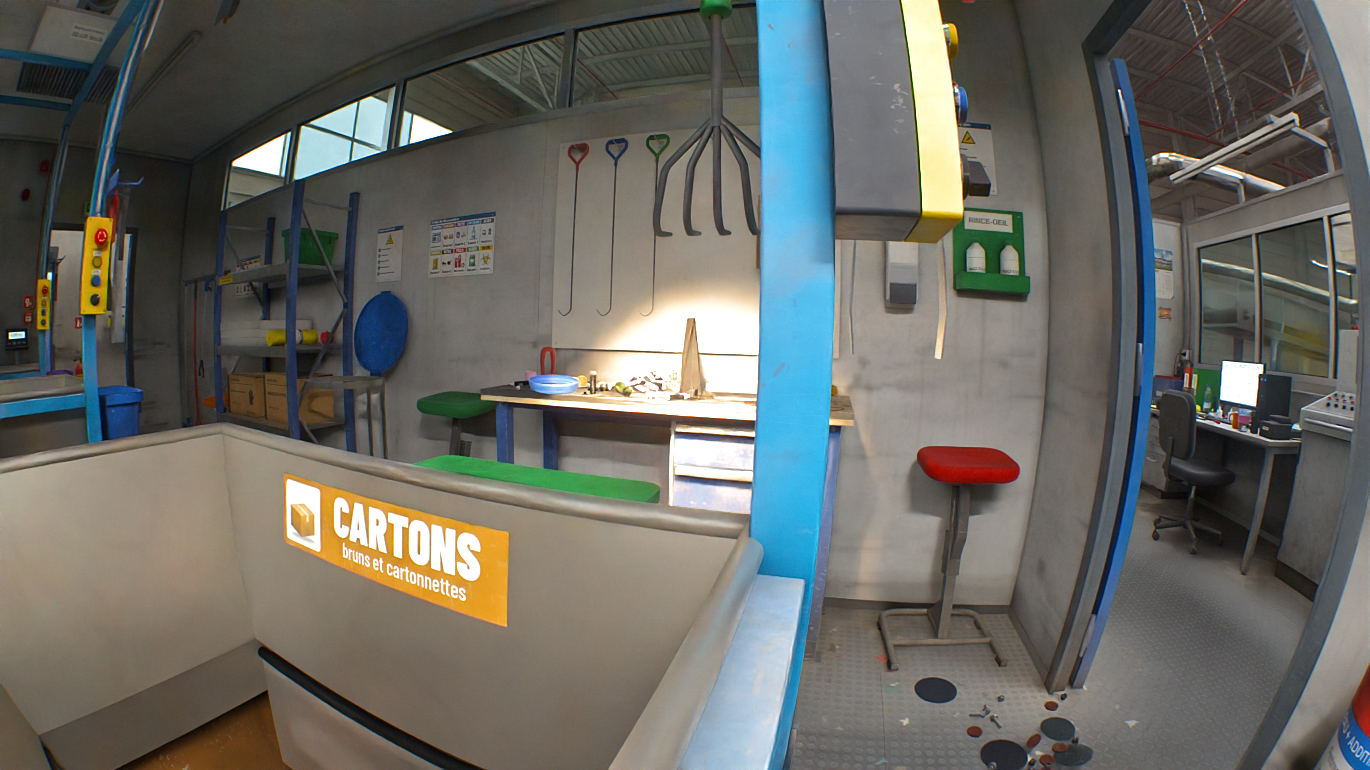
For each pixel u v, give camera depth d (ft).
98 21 2.859
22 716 0.454
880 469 6.343
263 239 9.915
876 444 6.339
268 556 1.538
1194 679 3.256
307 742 1.467
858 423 6.392
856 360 6.343
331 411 8.781
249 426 8.255
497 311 7.869
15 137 4.866
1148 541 7.267
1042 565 5.048
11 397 1.796
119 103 2.321
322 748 1.437
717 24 1.162
